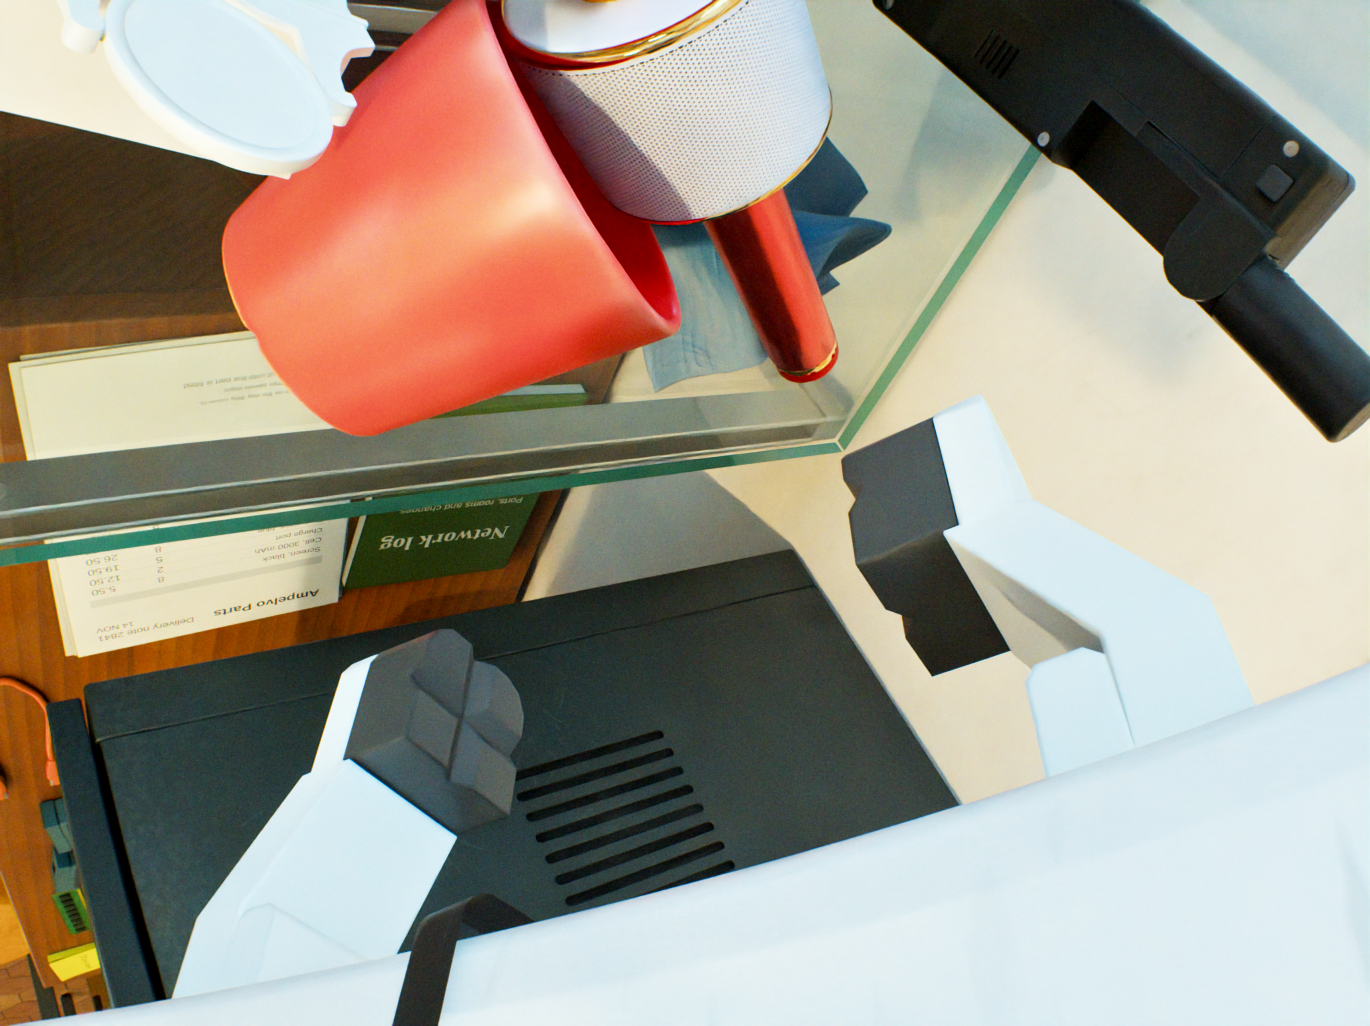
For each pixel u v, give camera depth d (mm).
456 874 444
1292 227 252
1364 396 231
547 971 65
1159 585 68
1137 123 276
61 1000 3075
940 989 50
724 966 58
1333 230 376
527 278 242
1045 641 81
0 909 1663
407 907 114
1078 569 73
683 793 520
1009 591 80
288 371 263
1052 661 69
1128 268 457
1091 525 493
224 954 95
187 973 97
